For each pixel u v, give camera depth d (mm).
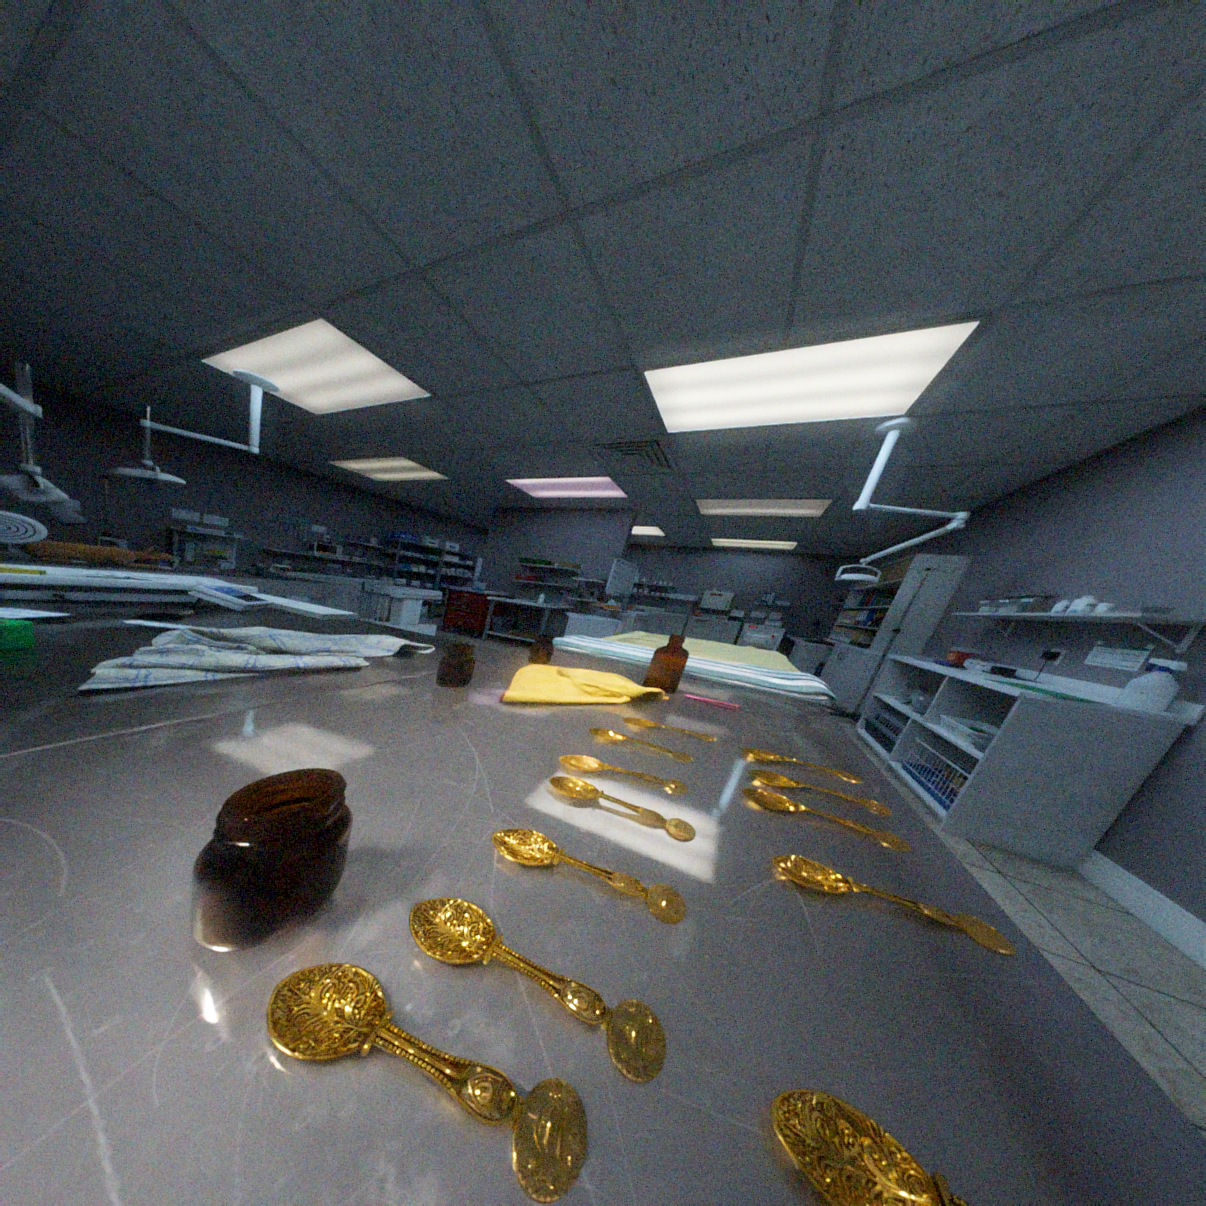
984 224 818
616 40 613
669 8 573
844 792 304
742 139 722
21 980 112
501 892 165
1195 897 879
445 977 127
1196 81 582
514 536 4447
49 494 1210
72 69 740
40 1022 103
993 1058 123
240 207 993
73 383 2314
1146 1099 116
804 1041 121
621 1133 95
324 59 680
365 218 979
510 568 4519
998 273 922
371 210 957
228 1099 93
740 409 1685
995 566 2110
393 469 3396
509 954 133
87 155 906
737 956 148
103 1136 85
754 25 580
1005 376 1274
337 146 819
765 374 1419
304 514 3979
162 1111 89
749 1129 99
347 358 1659
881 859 221
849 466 2146
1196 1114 551
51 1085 91
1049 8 533
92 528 2774
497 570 4608
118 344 1778
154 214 1048
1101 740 1078
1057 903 974
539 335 1353
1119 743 1063
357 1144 88
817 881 196
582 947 144
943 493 2378
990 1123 106
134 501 2907
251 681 396
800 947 155
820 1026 126
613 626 2693
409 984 123
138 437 2814
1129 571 1340
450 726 341
